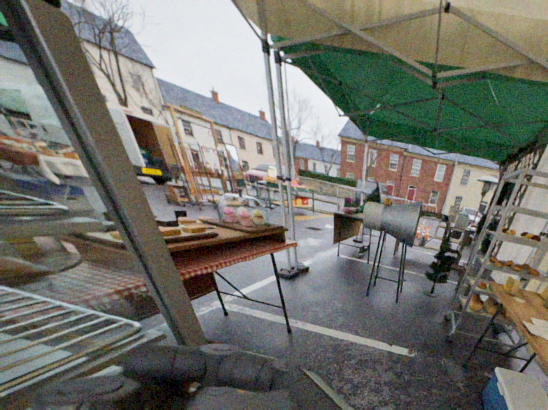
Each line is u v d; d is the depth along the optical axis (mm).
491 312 2000
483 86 3049
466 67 1606
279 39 1772
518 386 1291
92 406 59
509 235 1599
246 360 93
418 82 3195
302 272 2936
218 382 93
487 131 3745
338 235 3920
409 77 3179
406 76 3184
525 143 3421
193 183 5395
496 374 1397
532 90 2449
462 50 1568
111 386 68
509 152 3996
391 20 1537
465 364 1795
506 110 3163
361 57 2518
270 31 1699
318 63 2425
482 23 1488
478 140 3987
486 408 1430
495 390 1360
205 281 1655
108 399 63
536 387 1314
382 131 4173
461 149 4097
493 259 1882
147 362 80
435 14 1493
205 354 89
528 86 2440
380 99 3593
